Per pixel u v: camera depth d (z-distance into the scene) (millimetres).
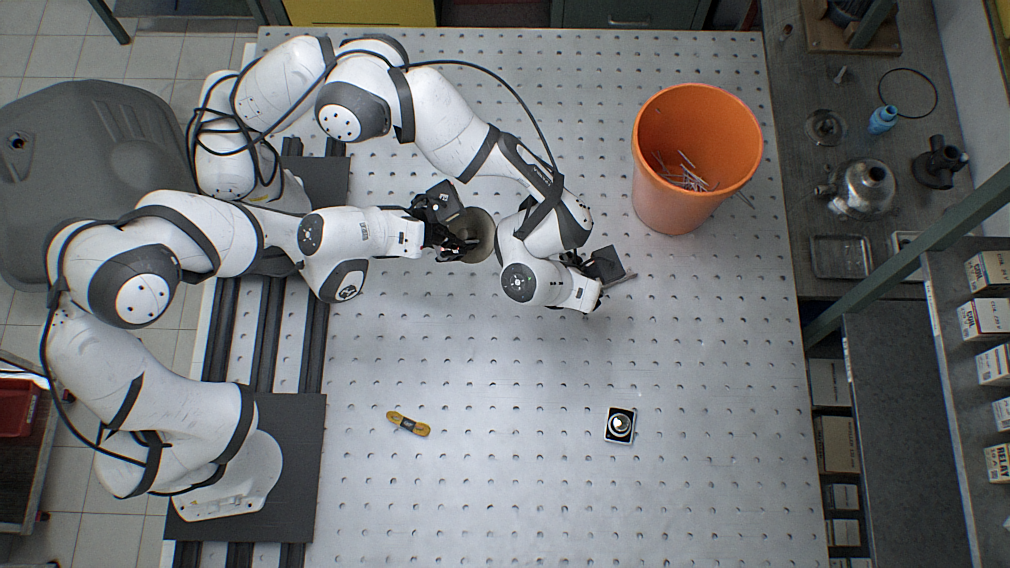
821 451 1904
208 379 1567
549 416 1580
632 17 2721
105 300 909
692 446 1559
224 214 1064
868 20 1924
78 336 957
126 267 918
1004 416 1211
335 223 1208
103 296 907
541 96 1860
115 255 928
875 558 1496
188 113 2907
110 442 1140
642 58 1902
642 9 2680
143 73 2973
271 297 1636
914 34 2075
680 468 1543
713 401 1592
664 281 1688
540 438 1564
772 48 2055
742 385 1605
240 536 1449
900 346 1652
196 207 1029
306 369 1573
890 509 1529
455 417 1579
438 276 1691
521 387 1602
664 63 1896
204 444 1142
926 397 1612
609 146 1811
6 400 2342
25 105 2536
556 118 1838
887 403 1607
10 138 2469
